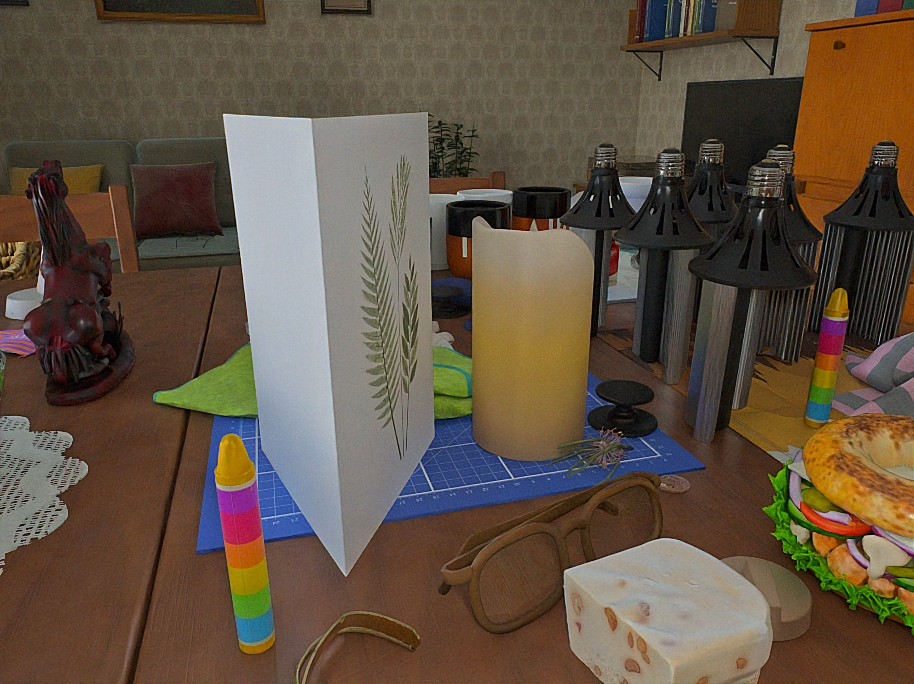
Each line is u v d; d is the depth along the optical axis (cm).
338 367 29.7
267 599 28.0
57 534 36.3
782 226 41.8
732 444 45.2
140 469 42.7
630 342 64.1
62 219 52.7
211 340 65.7
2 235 110.9
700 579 27.1
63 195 52.2
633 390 47.0
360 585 32.3
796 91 242.1
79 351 52.4
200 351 63.5
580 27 358.7
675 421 48.5
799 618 28.7
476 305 41.9
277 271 33.3
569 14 355.0
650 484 34.3
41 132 307.4
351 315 30.6
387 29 333.3
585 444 44.9
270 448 42.1
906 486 28.3
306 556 34.4
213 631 29.6
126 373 56.9
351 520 32.5
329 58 330.3
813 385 46.5
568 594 27.9
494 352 41.2
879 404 46.9
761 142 261.5
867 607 29.8
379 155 32.2
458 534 36.1
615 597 26.4
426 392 43.3
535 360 40.4
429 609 30.8
